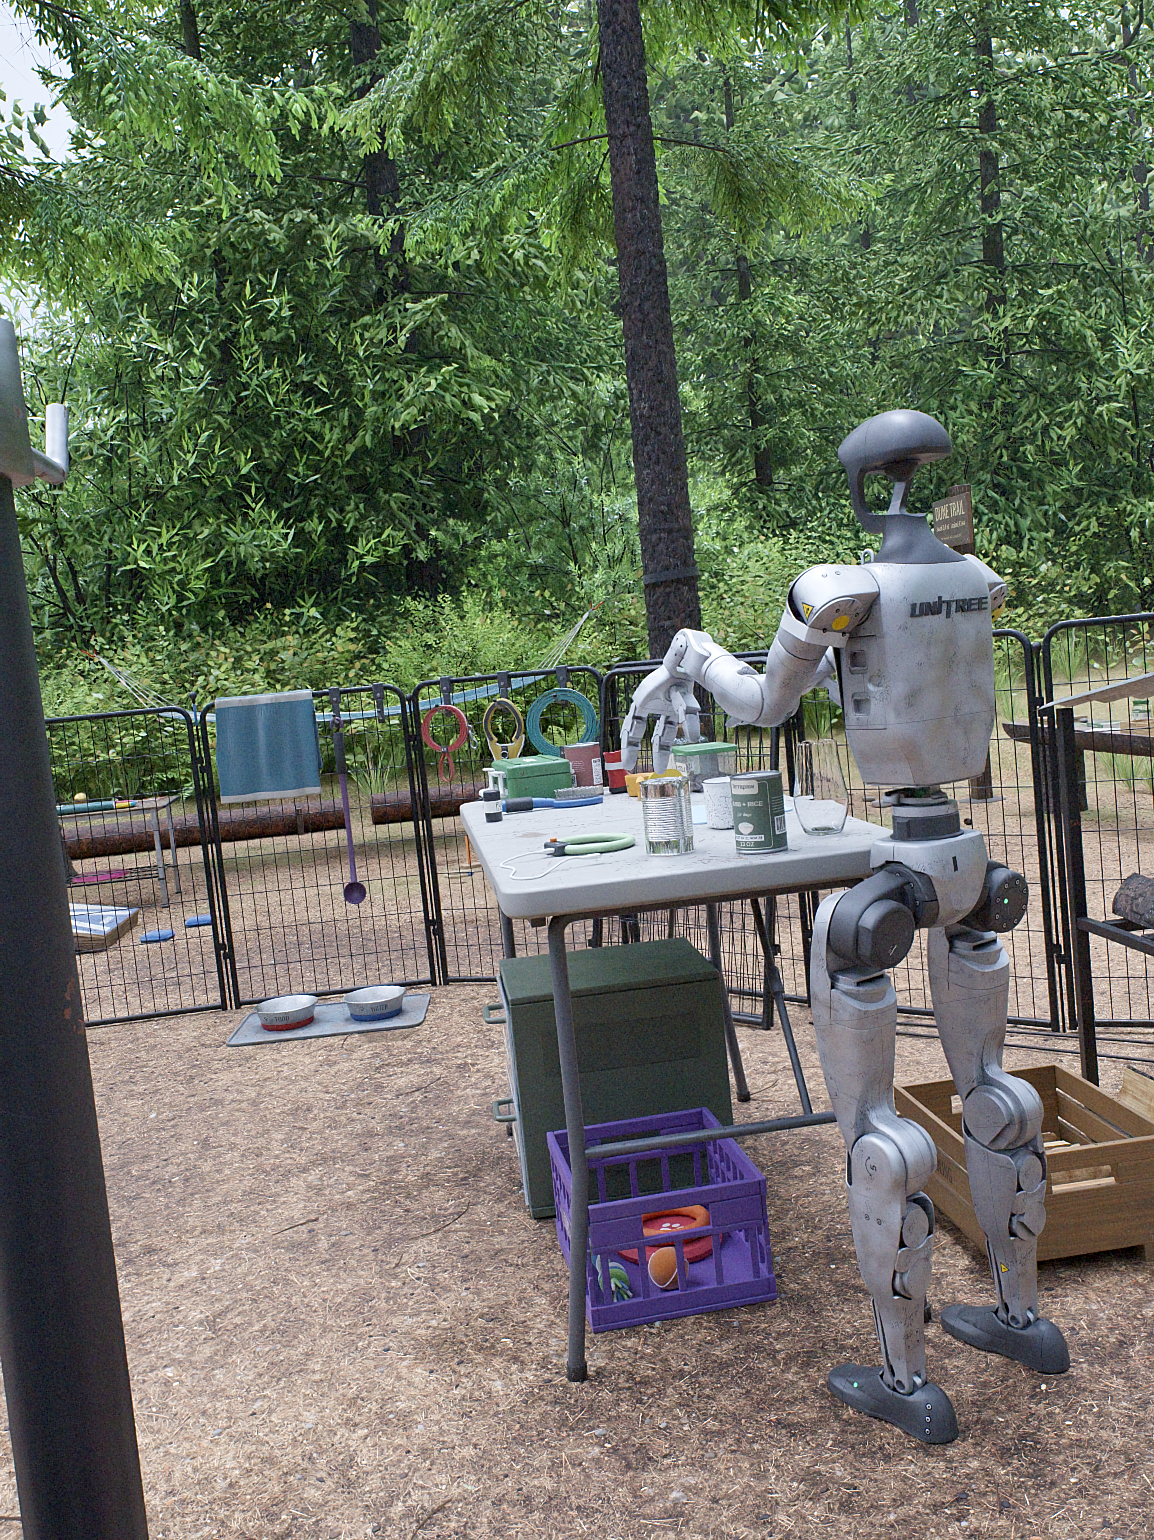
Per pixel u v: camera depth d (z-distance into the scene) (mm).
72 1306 365
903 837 1802
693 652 1950
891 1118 1804
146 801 6854
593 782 2920
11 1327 364
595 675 4201
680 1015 2578
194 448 12409
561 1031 1966
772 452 15789
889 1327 1816
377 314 13186
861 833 2070
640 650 11125
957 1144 2256
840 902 1770
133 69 7502
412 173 16687
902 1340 1800
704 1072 2593
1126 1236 2189
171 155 13142
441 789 9311
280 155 12615
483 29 7941
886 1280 1789
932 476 15134
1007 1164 1902
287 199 14513
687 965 2647
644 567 8319
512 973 2724
